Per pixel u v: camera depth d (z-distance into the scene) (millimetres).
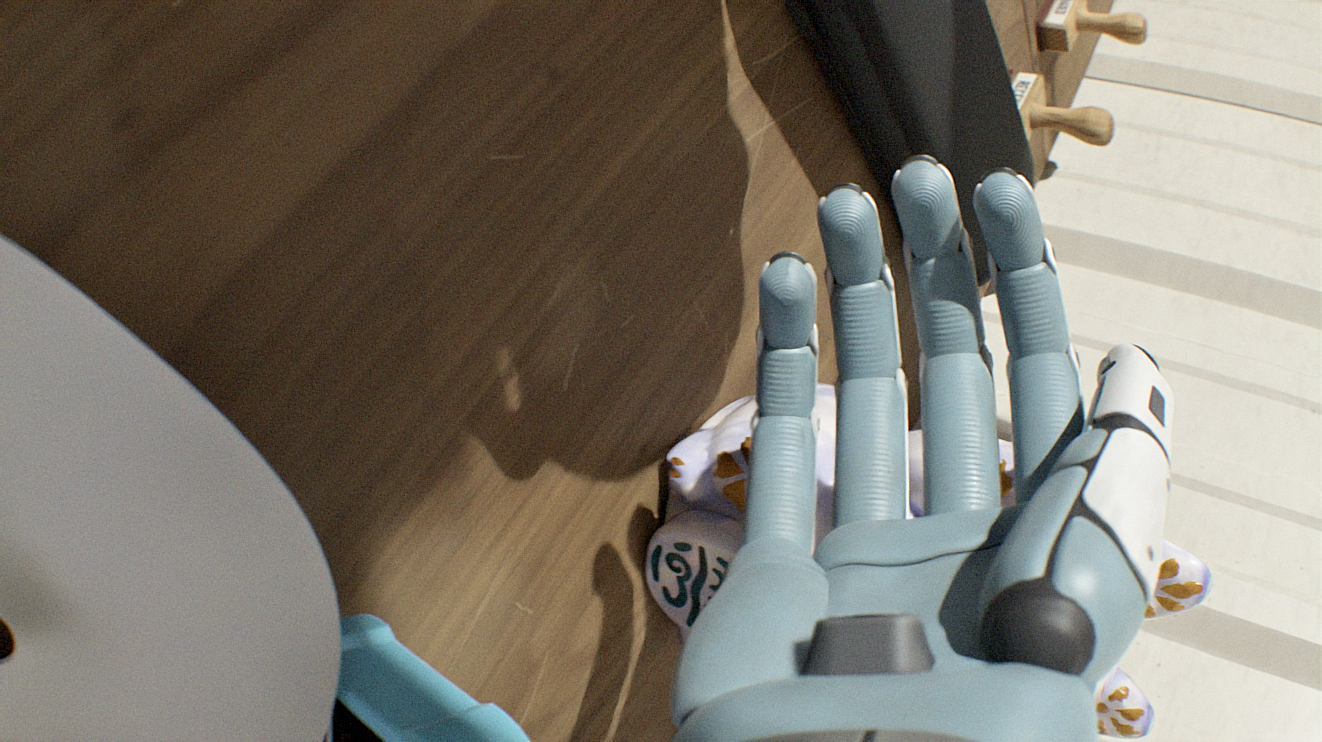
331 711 162
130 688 149
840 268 191
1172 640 361
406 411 209
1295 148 507
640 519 295
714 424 304
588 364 255
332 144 173
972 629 126
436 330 209
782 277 179
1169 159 553
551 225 230
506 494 243
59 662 140
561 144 224
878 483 183
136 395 138
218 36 145
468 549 236
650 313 271
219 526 150
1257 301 448
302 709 160
